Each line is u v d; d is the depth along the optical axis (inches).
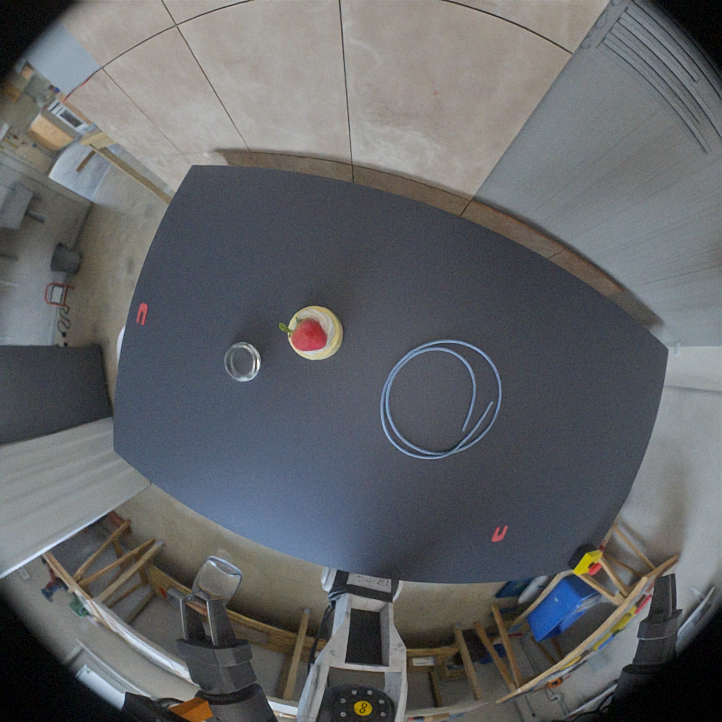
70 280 43.19
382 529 13.50
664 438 29.36
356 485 13.64
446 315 14.02
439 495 13.59
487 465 13.65
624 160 5.93
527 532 13.35
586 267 16.14
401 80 7.70
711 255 5.01
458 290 14.07
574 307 14.02
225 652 3.37
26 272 26.20
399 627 39.01
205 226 14.31
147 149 14.92
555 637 20.85
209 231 14.29
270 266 14.16
